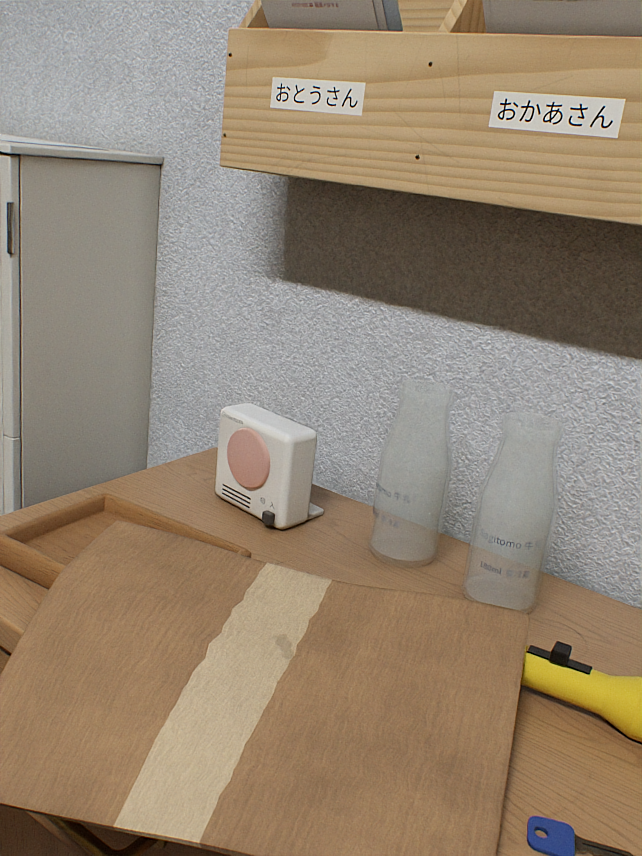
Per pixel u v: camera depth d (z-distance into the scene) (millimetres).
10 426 787
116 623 504
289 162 641
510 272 654
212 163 808
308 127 624
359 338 748
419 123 572
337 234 740
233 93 659
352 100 598
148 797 413
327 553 659
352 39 589
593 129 506
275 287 793
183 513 700
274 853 378
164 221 860
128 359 883
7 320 757
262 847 381
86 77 885
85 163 773
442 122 562
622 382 620
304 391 797
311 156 628
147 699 460
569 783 440
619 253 603
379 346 738
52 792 432
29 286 759
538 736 474
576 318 631
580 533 663
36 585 567
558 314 638
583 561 666
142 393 914
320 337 773
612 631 594
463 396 699
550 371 651
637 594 645
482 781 421
